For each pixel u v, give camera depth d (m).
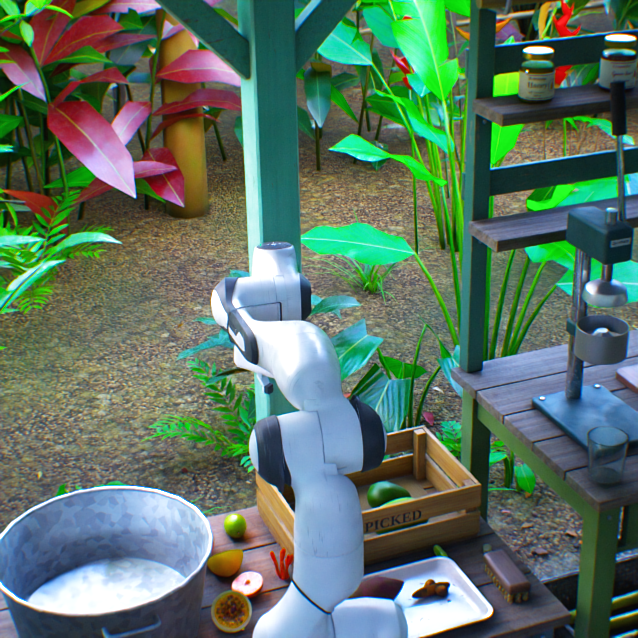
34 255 5.757
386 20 6.275
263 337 2.123
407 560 2.589
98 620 2.157
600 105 2.519
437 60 4.545
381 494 2.688
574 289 2.561
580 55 2.652
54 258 5.765
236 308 2.226
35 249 5.768
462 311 2.779
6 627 2.419
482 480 2.908
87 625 2.163
